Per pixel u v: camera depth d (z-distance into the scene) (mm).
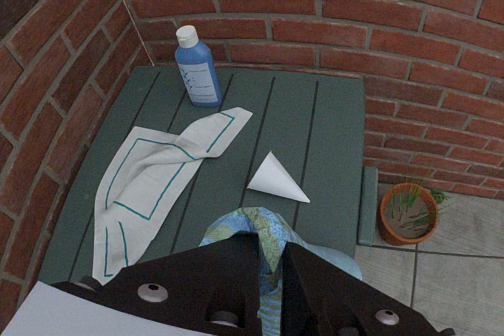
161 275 66
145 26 724
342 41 648
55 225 567
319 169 520
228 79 651
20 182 465
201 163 555
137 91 674
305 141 551
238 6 631
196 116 611
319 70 748
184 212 512
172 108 631
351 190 494
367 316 64
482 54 540
